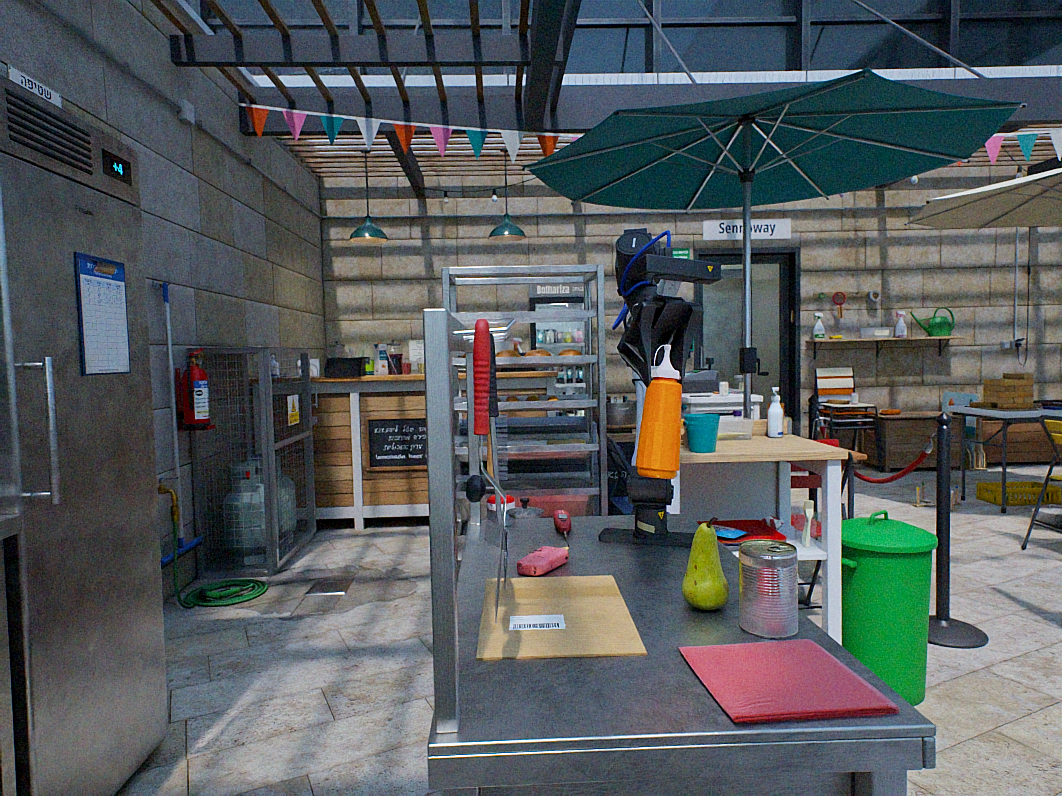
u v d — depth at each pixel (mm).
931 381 7224
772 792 736
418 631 3104
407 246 6942
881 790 702
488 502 1506
